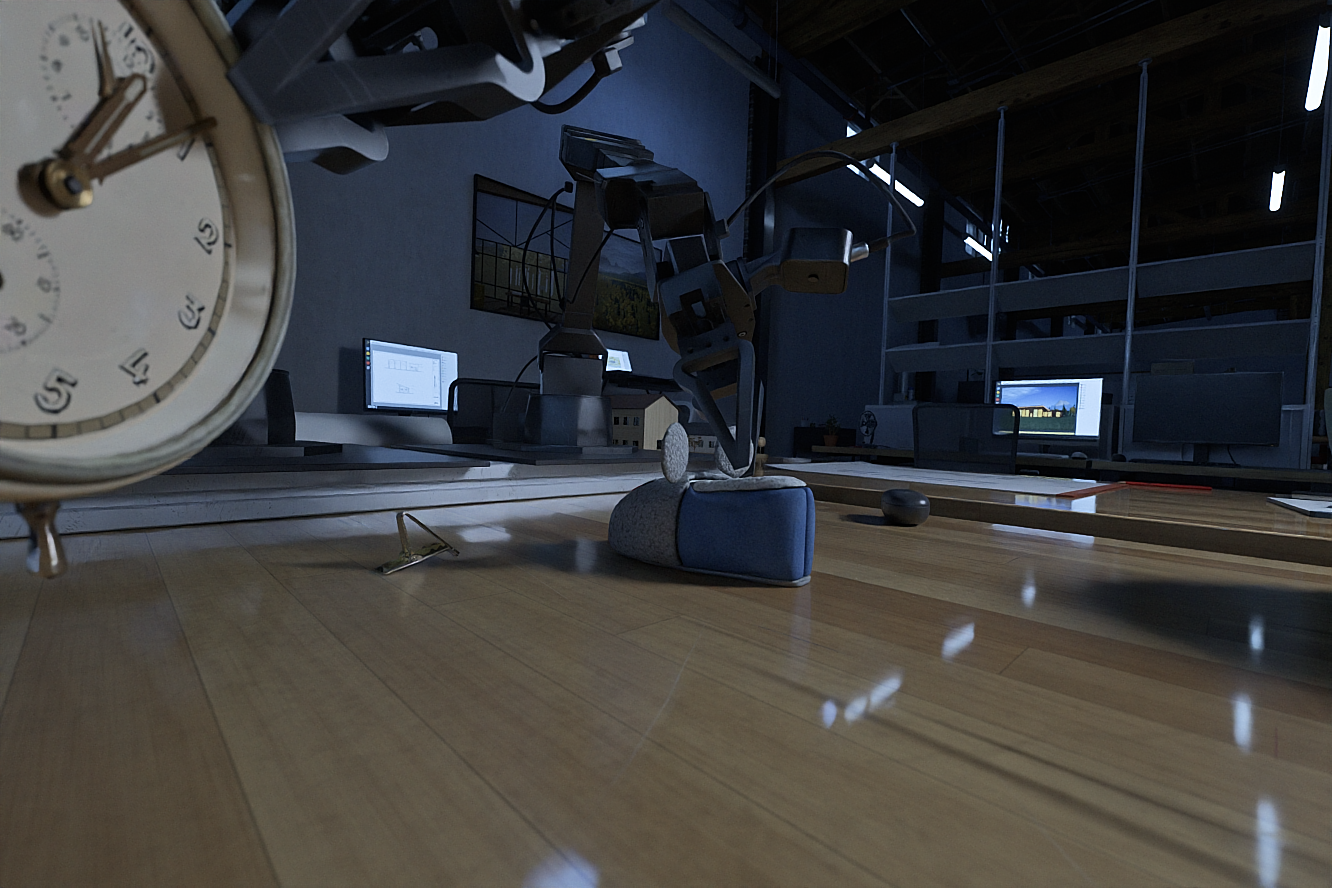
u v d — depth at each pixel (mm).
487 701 175
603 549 397
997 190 4427
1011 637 250
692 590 304
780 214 6361
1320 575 401
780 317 6449
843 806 132
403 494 538
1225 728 176
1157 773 150
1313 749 165
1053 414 3664
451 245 3780
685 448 343
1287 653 243
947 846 120
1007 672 212
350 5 132
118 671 186
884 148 5120
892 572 362
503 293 4036
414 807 126
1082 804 136
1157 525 671
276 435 556
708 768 145
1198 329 3590
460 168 3800
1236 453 3273
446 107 232
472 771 140
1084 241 7759
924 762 151
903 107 7908
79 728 152
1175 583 361
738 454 369
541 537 431
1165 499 941
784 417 6593
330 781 134
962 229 10290
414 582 299
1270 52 6520
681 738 158
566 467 676
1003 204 11029
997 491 972
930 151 9020
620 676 196
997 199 4426
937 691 194
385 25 199
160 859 109
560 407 813
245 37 165
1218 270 3617
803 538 318
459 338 3847
